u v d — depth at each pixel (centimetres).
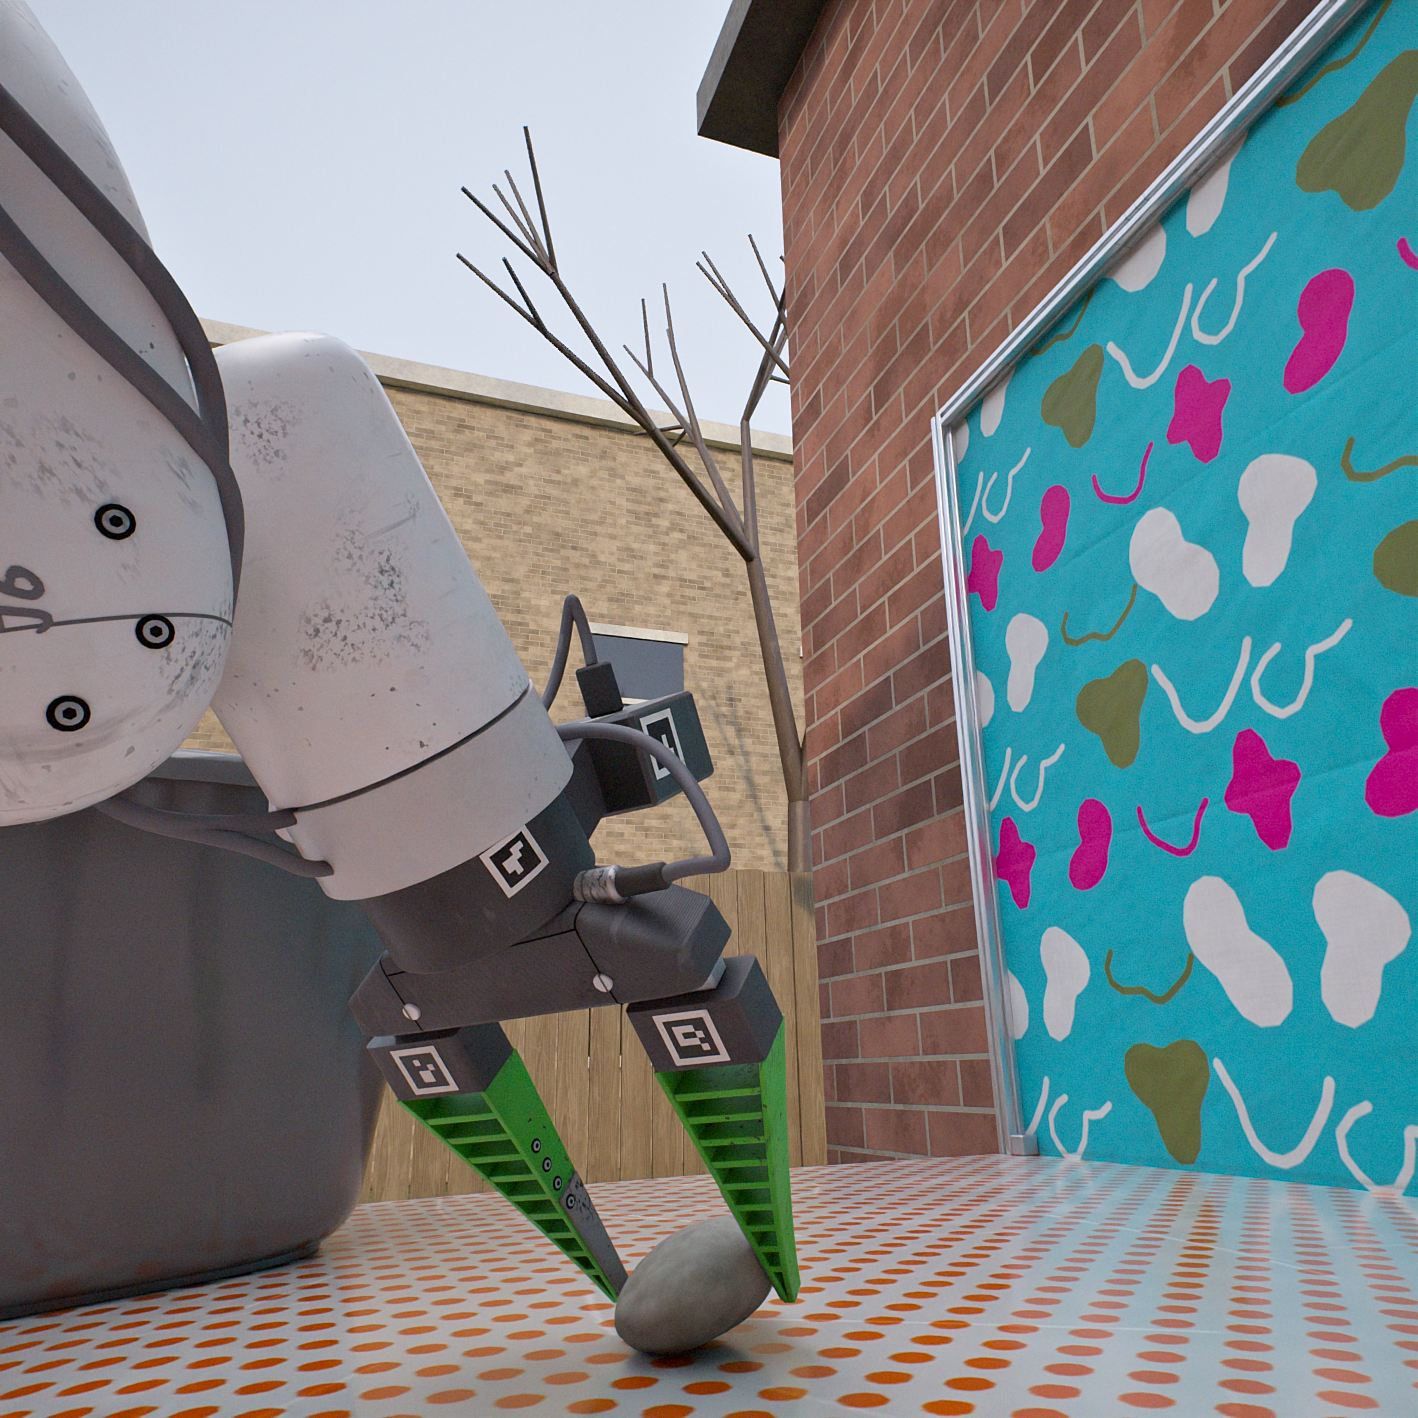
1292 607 82.7
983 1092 154.5
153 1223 52.6
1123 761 98.3
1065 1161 98.4
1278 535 84.5
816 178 240.4
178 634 19.8
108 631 18.8
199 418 20.0
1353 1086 75.1
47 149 18.2
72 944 52.6
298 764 27.4
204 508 20.4
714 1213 70.7
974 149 178.3
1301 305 84.6
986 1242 55.9
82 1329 47.1
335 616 26.3
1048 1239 56.4
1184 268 96.7
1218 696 88.6
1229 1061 84.9
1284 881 81.4
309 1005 58.4
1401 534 75.0
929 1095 167.5
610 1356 36.3
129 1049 52.8
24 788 18.6
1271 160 88.8
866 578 201.3
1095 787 101.5
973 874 115.5
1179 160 95.7
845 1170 95.9
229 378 24.9
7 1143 51.1
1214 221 93.9
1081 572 106.0
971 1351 35.2
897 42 208.2
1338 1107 76.0
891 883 183.3
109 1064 52.5
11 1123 51.2
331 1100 59.7
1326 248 83.0
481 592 29.9
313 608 26.1
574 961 30.8
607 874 30.8
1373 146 80.3
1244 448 88.4
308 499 25.7
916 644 181.8
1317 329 83.0
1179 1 136.2
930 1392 31.1
